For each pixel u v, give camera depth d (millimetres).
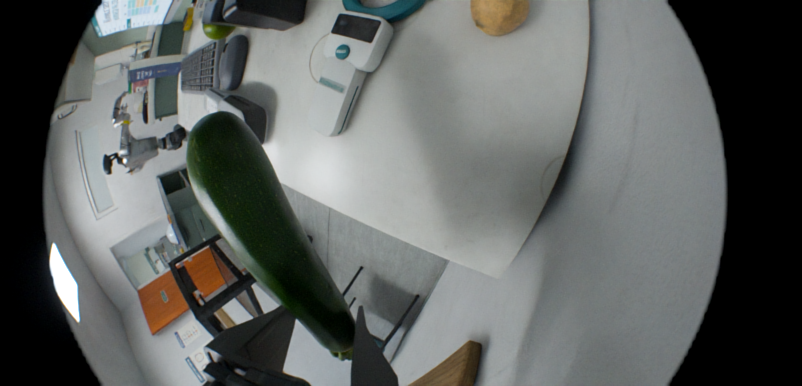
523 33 106
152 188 1541
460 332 262
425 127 174
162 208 1750
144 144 632
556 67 104
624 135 62
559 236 125
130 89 469
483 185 168
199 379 974
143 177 1370
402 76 165
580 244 93
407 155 190
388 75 170
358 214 241
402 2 120
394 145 192
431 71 153
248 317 2062
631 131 54
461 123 159
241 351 65
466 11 118
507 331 137
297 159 257
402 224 219
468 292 344
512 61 120
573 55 91
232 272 992
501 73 129
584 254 85
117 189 976
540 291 120
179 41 509
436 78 154
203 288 1991
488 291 243
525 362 86
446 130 166
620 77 57
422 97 165
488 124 149
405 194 205
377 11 131
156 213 1657
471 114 152
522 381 74
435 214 198
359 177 222
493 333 160
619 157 67
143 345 754
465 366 141
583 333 53
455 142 167
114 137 790
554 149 129
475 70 137
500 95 136
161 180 1648
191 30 335
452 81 149
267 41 214
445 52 141
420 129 176
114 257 904
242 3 105
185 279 832
